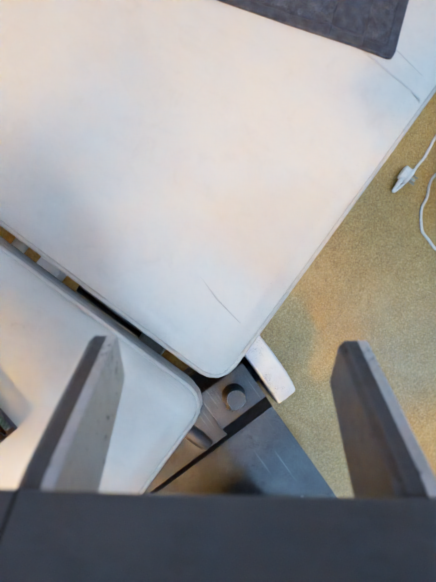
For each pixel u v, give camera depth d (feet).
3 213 1.160
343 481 3.360
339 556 0.206
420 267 3.487
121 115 1.190
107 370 0.397
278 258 1.222
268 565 0.203
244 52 1.233
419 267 3.486
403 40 1.285
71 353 1.154
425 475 0.283
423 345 3.466
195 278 1.195
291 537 0.214
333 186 1.246
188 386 1.211
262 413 2.729
